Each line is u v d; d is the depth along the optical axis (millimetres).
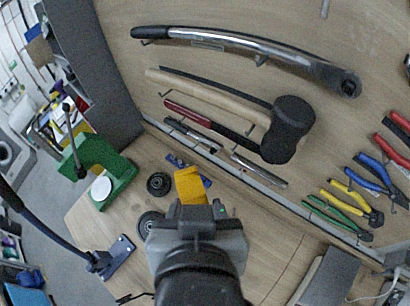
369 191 176
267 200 449
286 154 206
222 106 235
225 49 200
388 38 51
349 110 140
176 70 300
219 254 112
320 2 81
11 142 1327
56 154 326
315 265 331
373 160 138
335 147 188
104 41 377
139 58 344
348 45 93
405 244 131
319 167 237
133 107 627
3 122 1184
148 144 680
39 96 1995
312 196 290
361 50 85
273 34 143
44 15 174
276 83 191
